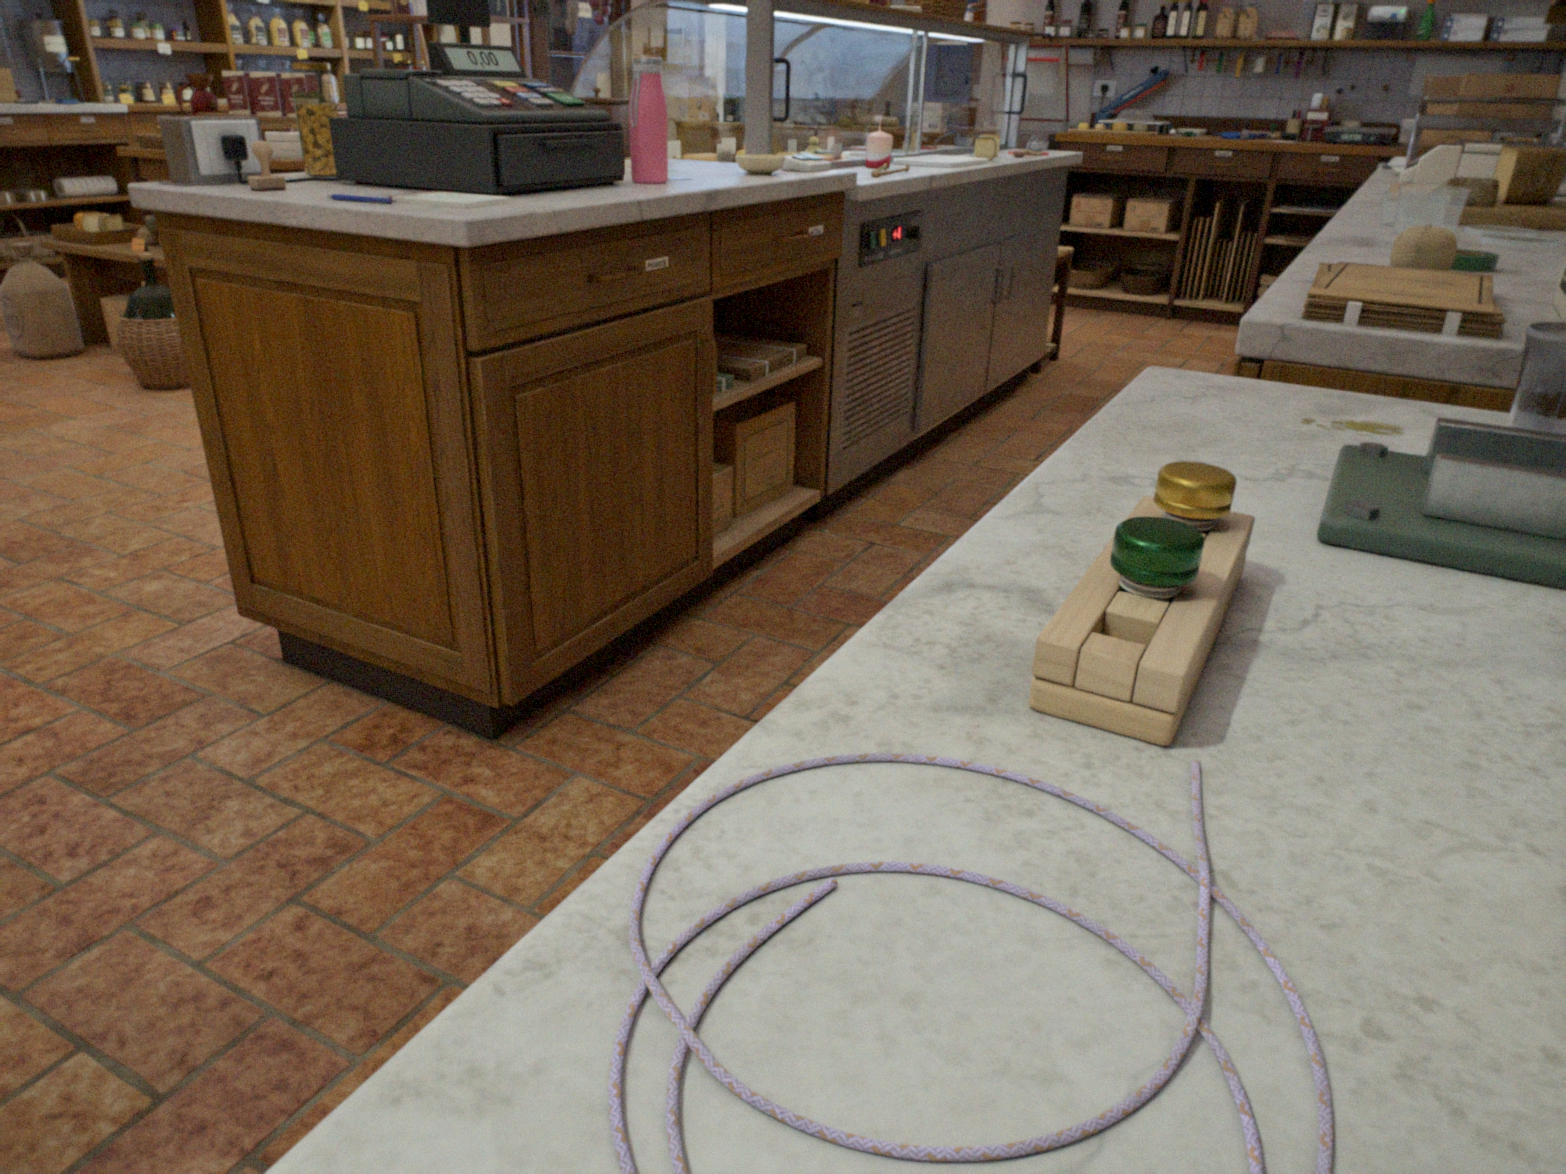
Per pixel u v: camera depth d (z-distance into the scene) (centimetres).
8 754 190.0
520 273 165.7
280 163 424.4
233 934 151.9
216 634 232.2
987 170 326.9
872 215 275.5
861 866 30.3
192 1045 134.5
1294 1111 23.6
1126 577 40.2
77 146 643.1
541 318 172.1
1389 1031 25.7
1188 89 594.9
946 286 326.6
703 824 32.2
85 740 194.6
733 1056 24.6
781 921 28.3
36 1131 123.1
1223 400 78.5
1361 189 264.7
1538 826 33.1
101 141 611.5
